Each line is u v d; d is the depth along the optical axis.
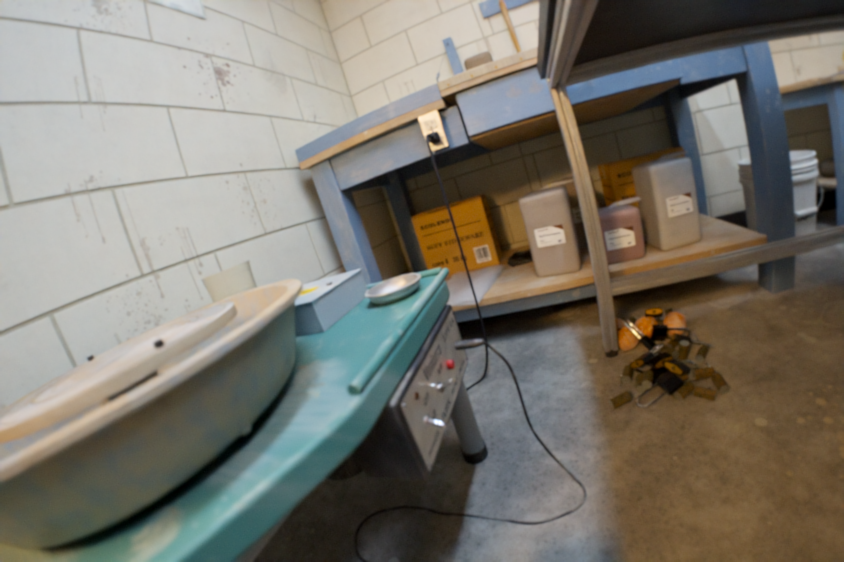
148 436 0.159
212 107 0.790
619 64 0.586
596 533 0.403
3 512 0.098
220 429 0.210
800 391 0.427
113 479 0.143
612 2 0.336
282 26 1.139
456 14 1.321
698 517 0.348
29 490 0.106
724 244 0.771
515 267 1.262
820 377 0.422
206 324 0.274
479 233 1.364
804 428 0.363
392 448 0.331
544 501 0.496
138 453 0.155
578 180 0.703
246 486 0.191
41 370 0.357
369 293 0.555
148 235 0.590
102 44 0.489
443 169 1.599
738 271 0.926
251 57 0.960
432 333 0.447
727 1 0.335
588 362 0.832
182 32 0.696
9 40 0.306
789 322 0.597
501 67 0.774
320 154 1.015
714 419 0.490
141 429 0.155
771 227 0.683
